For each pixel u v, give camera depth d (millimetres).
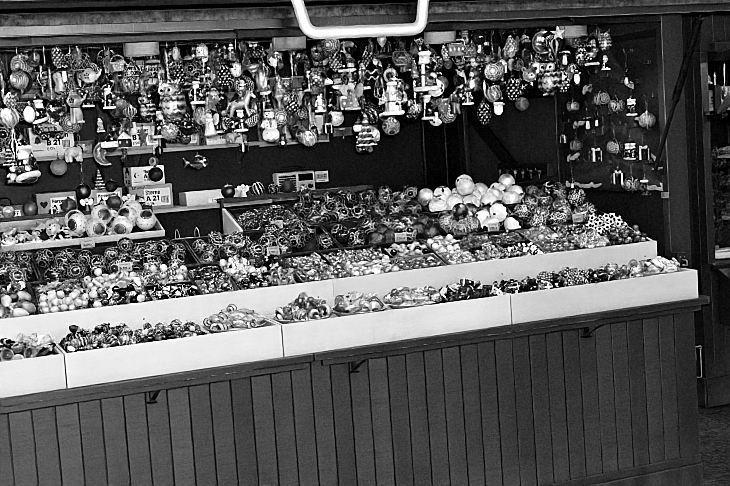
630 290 4575
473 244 4785
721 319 6559
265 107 4300
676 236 4937
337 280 4395
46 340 3805
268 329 4036
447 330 4292
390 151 7105
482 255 4648
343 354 4119
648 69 5029
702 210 6455
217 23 2974
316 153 6930
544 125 5905
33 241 4513
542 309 4435
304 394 4369
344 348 4142
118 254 4440
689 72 6441
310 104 5016
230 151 6736
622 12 3416
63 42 3236
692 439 5033
